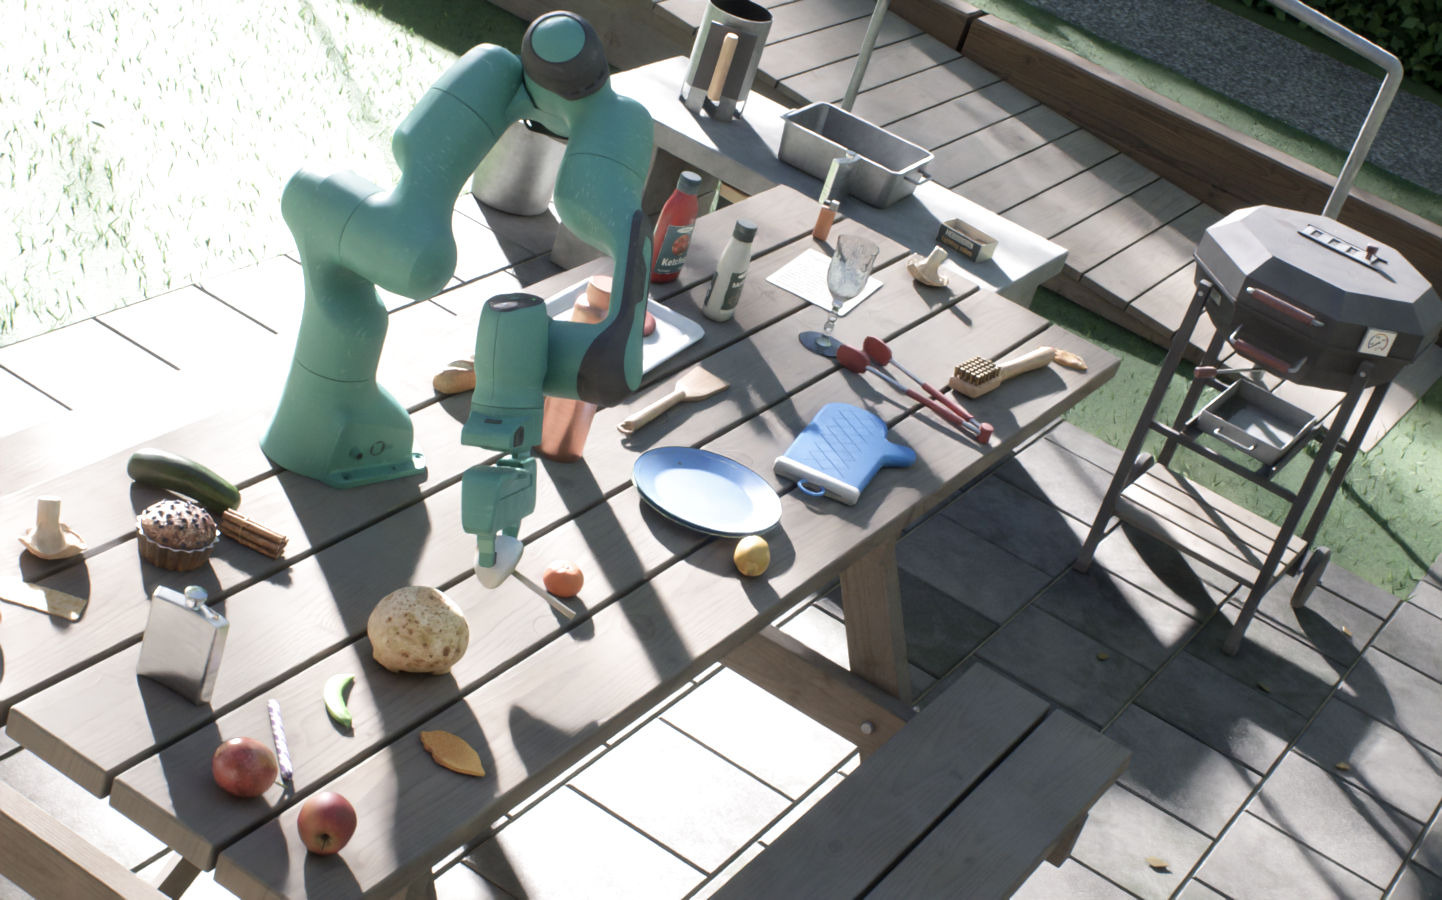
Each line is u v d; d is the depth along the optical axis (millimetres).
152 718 2631
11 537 2842
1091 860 4282
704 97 5558
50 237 5104
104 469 3025
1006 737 3692
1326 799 4705
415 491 3202
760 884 3196
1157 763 4630
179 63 6108
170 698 2670
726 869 3942
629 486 3408
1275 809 4616
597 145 3023
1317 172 7201
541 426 2902
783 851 3274
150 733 2609
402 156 3050
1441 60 8400
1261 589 5009
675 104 5589
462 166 3064
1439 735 5064
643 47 6985
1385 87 5973
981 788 3551
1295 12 6029
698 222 4281
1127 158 7376
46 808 3582
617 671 2980
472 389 3494
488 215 5881
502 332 2854
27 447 3569
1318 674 5136
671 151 5469
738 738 4274
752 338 3932
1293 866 4462
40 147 5442
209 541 2885
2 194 5200
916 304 4259
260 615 2856
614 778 4061
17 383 4570
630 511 3328
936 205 5535
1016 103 7395
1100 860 4290
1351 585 5552
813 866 3265
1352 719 5011
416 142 3040
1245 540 5215
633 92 5574
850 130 5595
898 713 3736
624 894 3808
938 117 7038
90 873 2896
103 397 4622
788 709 4402
